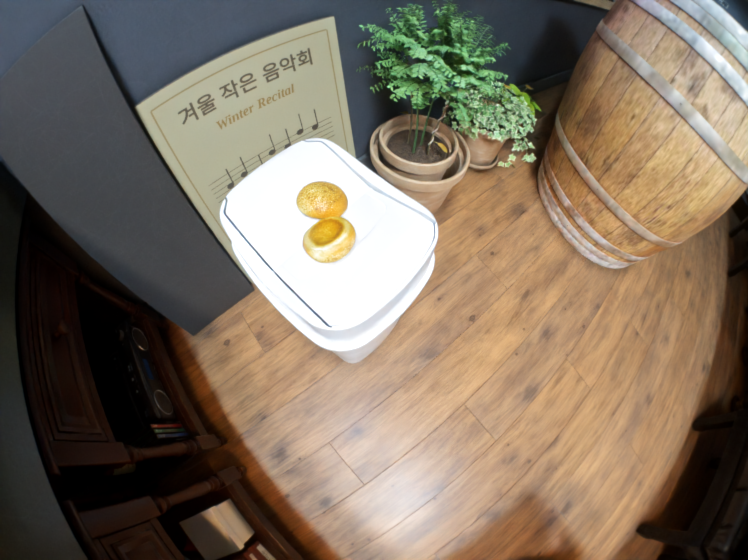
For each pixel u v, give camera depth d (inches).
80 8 5.50
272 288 15.52
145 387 19.74
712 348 30.14
